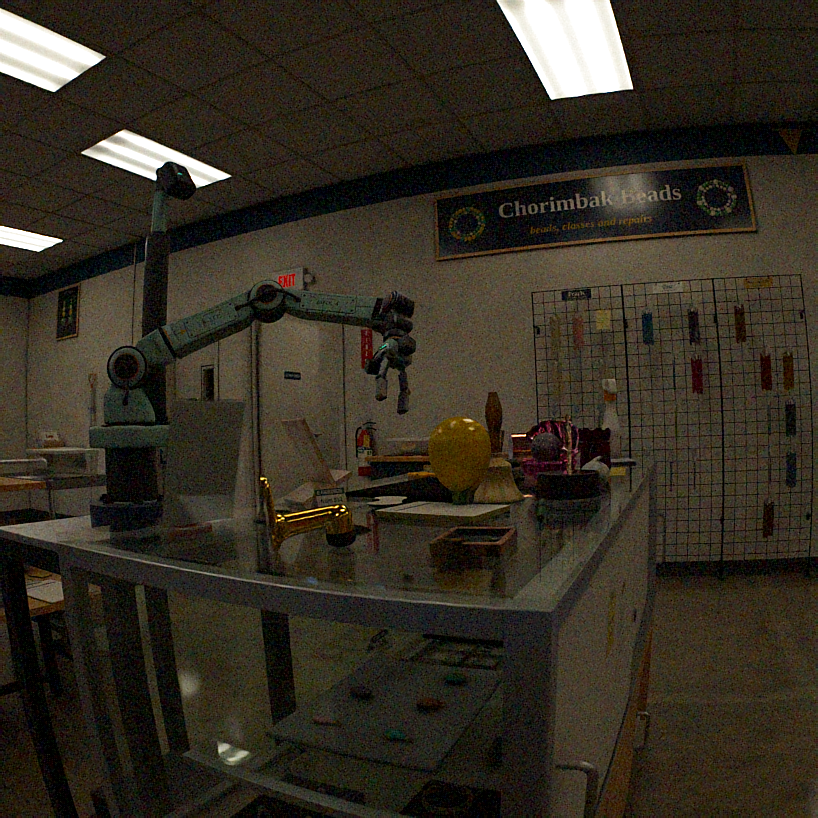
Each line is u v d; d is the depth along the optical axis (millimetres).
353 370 4785
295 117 3673
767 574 3487
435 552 535
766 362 3368
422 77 3252
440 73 3210
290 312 1144
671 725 1791
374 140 4110
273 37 2734
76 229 5290
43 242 5518
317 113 3644
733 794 1296
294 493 946
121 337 5968
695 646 2493
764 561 3513
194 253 5544
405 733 603
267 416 5366
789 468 3341
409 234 4613
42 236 5332
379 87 3353
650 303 3881
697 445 3739
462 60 3069
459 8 2570
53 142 3464
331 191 4916
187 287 5565
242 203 5180
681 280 3680
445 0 2504
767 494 3530
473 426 808
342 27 2704
